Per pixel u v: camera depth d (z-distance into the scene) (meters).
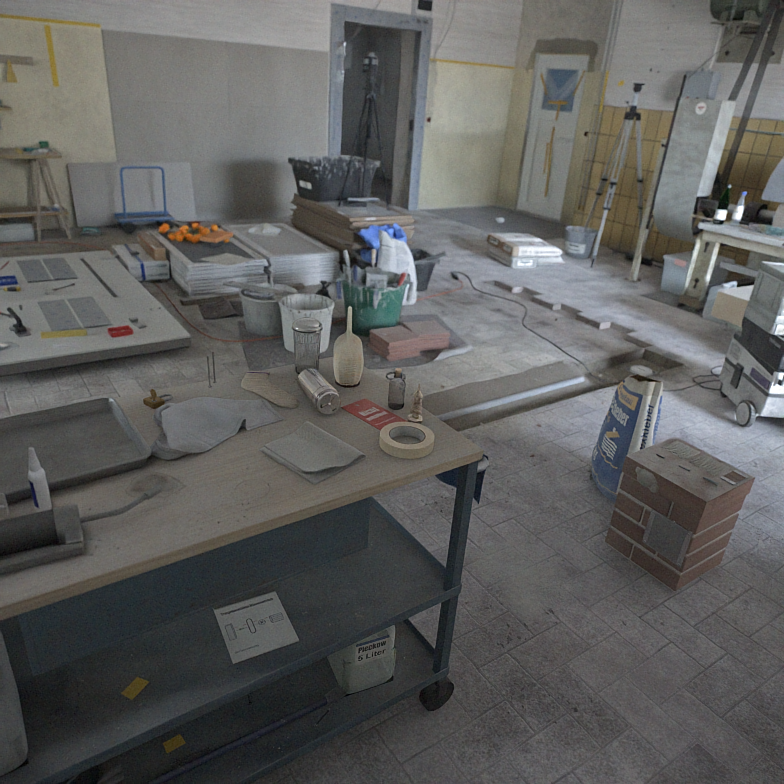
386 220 5.393
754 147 5.835
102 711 1.229
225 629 1.424
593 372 4.199
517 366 3.997
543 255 6.165
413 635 1.823
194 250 5.044
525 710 1.780
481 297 5.263
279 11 6.736
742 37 5.737
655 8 6.355
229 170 7.096
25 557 0.974
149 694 1.269
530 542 2.445
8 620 1.411
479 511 2.602
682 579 2.233
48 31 5.711
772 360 3.262
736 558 2.442
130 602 1.043
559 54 8.139
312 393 1.486
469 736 1.697
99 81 6.081
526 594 2.190
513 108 8.872
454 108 8.437
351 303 4.191
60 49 5.813
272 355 3.885
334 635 1.435
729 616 2.162
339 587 1.571
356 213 5.468
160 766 1.433
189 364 3.693
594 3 7.523
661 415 3.512
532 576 2.273
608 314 5.083
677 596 2.232
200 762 1.434
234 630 1.424
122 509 1.078
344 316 4.616
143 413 1.445
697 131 5.250
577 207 7.601
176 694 1.274
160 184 6.708
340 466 1.284
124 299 4.219
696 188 5.351
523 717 1.760
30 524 0.999
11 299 4.066
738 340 3.595
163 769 1.428
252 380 1.616
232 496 1.187
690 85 6.087
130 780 1.401
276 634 1.422
